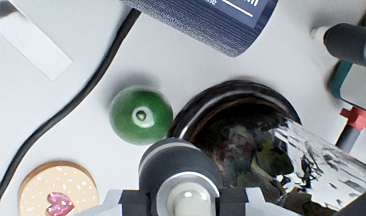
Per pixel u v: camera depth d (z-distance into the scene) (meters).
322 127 0.560
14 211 0.475
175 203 0.164
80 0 0.443
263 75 0.519
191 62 0.491
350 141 0.519
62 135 0.470
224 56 0.500
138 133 0.430
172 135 0.488
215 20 0.434
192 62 0.491
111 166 0.493
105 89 0.471
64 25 0.444
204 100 0.485
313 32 0.514
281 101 0.509
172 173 0.178
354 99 0.502
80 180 0.471
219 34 0.444
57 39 0.446
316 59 0.534
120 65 0.470
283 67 0.524
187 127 0.484
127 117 0.426
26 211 0.463
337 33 0.463
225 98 0.488
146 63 0.477
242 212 0.170
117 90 0.475
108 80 0.470
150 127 0.428
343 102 0.560
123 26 0.446
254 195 0.175
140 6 0.426
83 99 0.460
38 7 0.434
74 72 0.458
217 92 0.488
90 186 0.476
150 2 0.420
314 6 0.517
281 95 0.511
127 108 0.427
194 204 0.156
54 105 0.460
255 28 0.444
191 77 0.495
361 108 0.499
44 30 0.440
